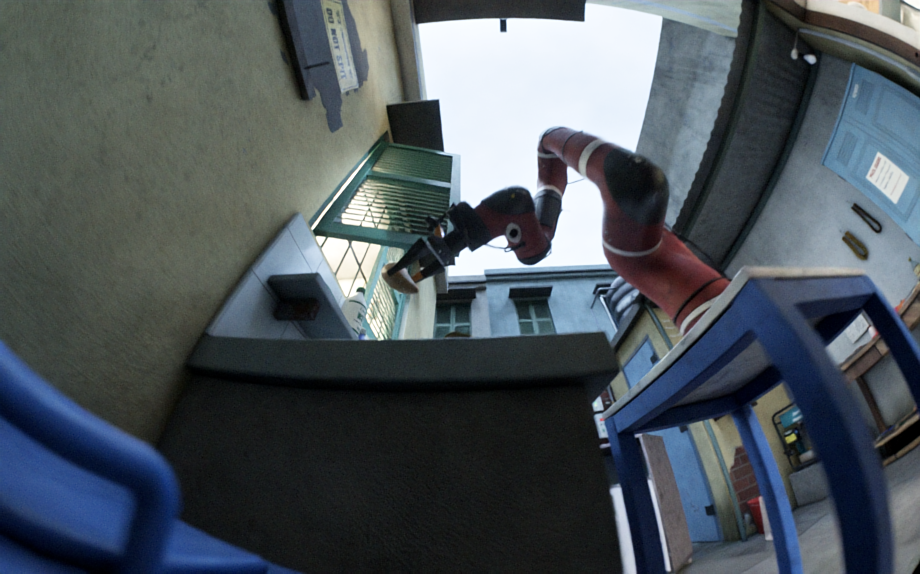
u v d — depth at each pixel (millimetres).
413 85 1730
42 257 116
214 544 73
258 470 227
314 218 746
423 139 1491
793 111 1251
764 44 885
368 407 282
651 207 437
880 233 721
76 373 147
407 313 1709
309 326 592
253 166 463
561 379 279
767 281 196
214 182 371
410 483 224
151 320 260
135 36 168
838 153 821
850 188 937
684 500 1609
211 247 372
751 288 201
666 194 428
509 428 257
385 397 290
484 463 234
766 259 1896
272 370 298
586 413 259
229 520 184
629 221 477
